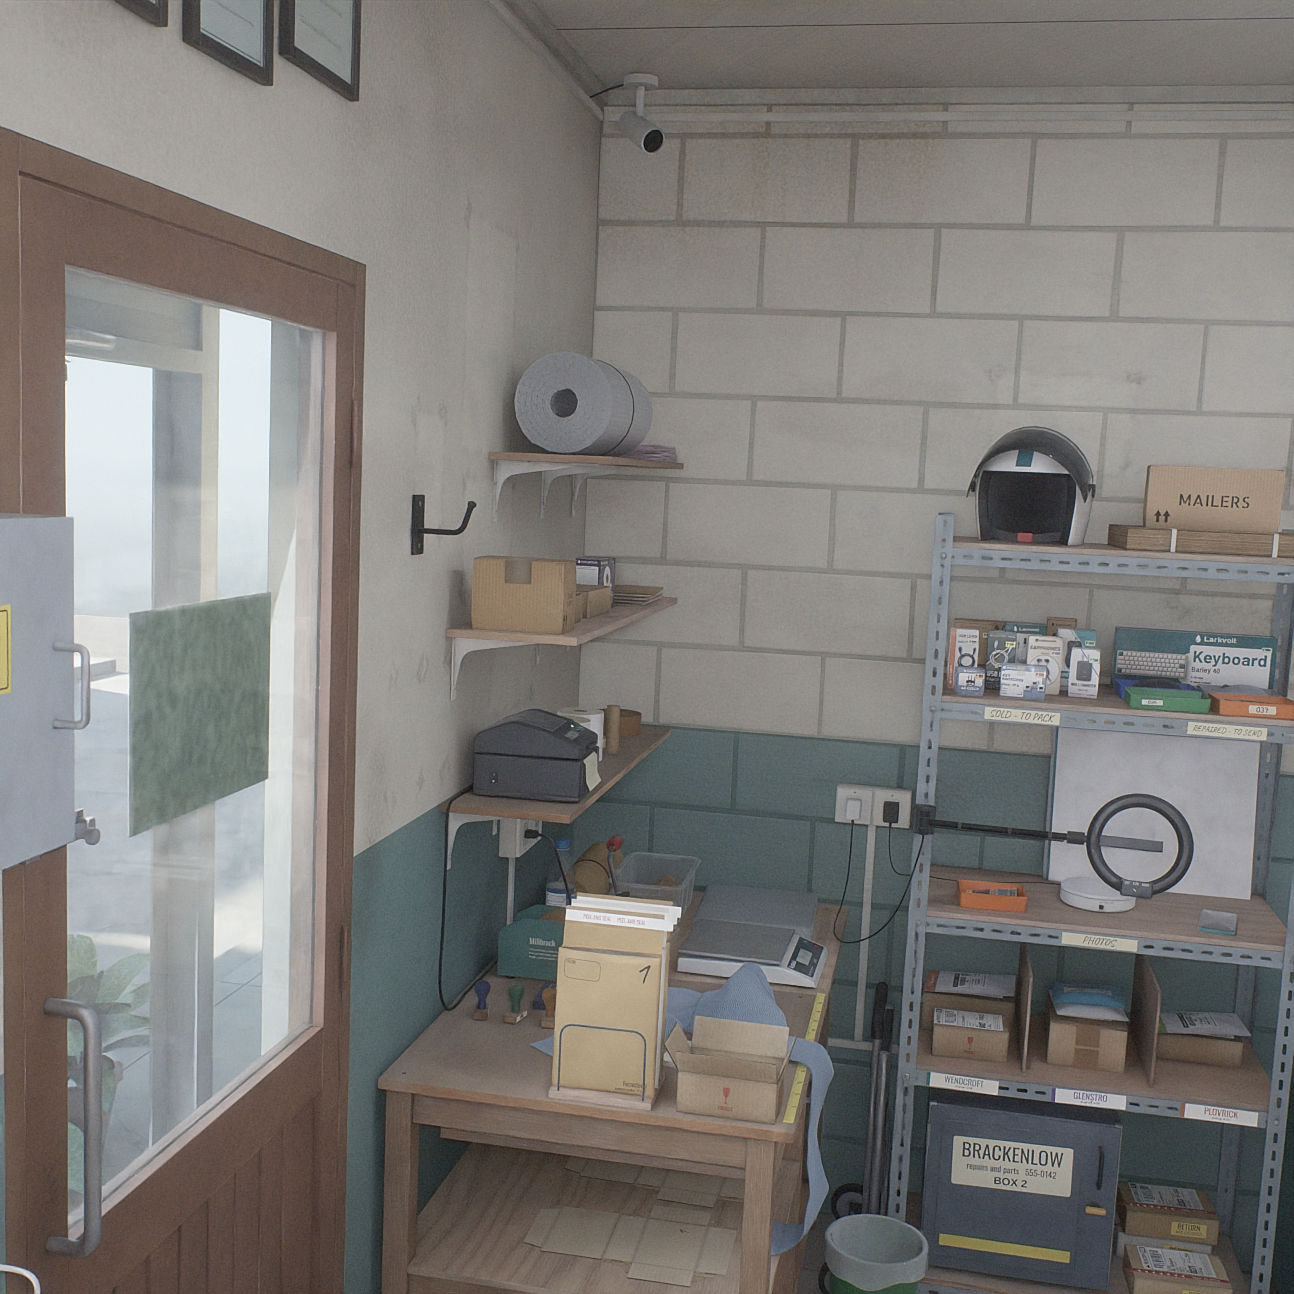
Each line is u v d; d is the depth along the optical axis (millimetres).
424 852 2644
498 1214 2696
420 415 2474
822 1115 3597
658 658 3642
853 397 3475
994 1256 3233
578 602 2866
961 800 3529
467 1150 2942
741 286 3500
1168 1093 3101
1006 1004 3346
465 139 2598
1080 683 3165
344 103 2092
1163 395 3337
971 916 3138
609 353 3581
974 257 3385
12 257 1388
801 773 3600
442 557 2630
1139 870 3402
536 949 2949
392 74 2255
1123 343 3341
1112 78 3211
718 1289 2480
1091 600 3419
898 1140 3222
